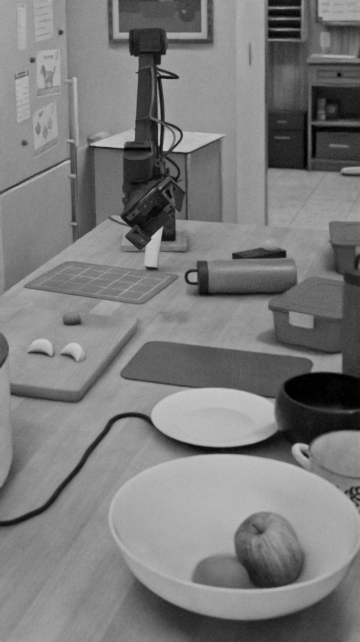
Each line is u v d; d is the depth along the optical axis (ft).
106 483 4.740
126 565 4.097
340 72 24.693
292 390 5.223
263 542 3.807
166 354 6.221
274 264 7.254
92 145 13.982
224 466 4.315
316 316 6.158
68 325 6.590
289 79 26.284
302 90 26.194
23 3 14.838
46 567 4.099
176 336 6.539
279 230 8.955
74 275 7.832
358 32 25.456
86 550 4.209
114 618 3.771
